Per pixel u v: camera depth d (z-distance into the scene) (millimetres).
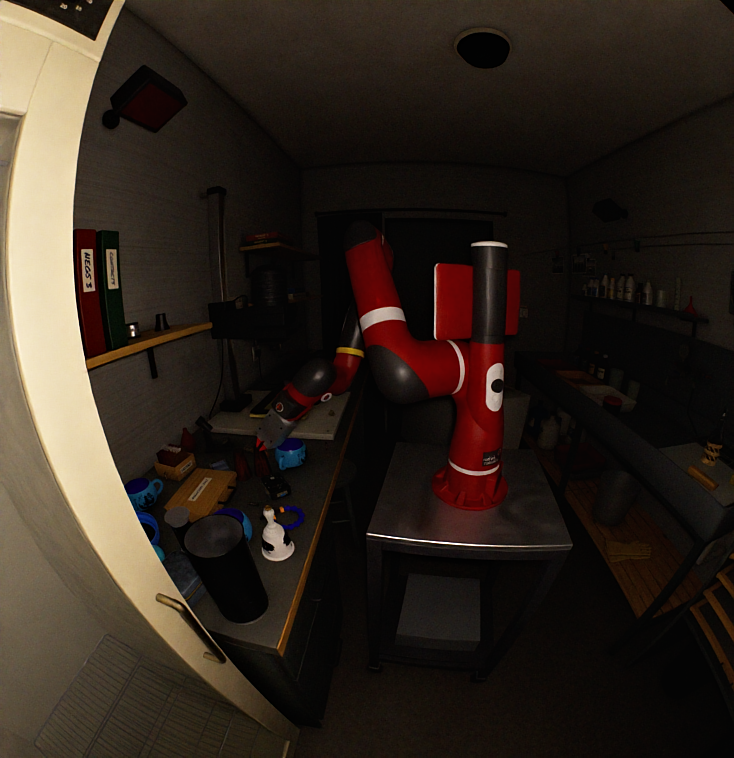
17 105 64
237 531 457
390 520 663
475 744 520
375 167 2331
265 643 385
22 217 117
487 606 990
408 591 1030
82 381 204
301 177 2421
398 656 826
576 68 688
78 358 199
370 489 2199
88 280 450
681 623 476
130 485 716
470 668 746
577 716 487
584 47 527
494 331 605
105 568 202
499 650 674
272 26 643
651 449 813
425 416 2497
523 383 2761
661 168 954
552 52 644
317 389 773
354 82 1127
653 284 1310
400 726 650
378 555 639
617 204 1499
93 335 481
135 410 842
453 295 607
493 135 1620
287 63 917
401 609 950
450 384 668
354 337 892
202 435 1146
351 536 1740
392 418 3104
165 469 836
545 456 1998
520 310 2553
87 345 466
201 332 1231
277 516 719
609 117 968
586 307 2168
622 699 455
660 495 745
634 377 1570
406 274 2670
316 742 584
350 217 2432
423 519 659
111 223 663
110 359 521
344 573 1461
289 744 489
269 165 1757
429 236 2540
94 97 414
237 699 347
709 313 873
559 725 483
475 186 2278
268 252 1715
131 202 723
